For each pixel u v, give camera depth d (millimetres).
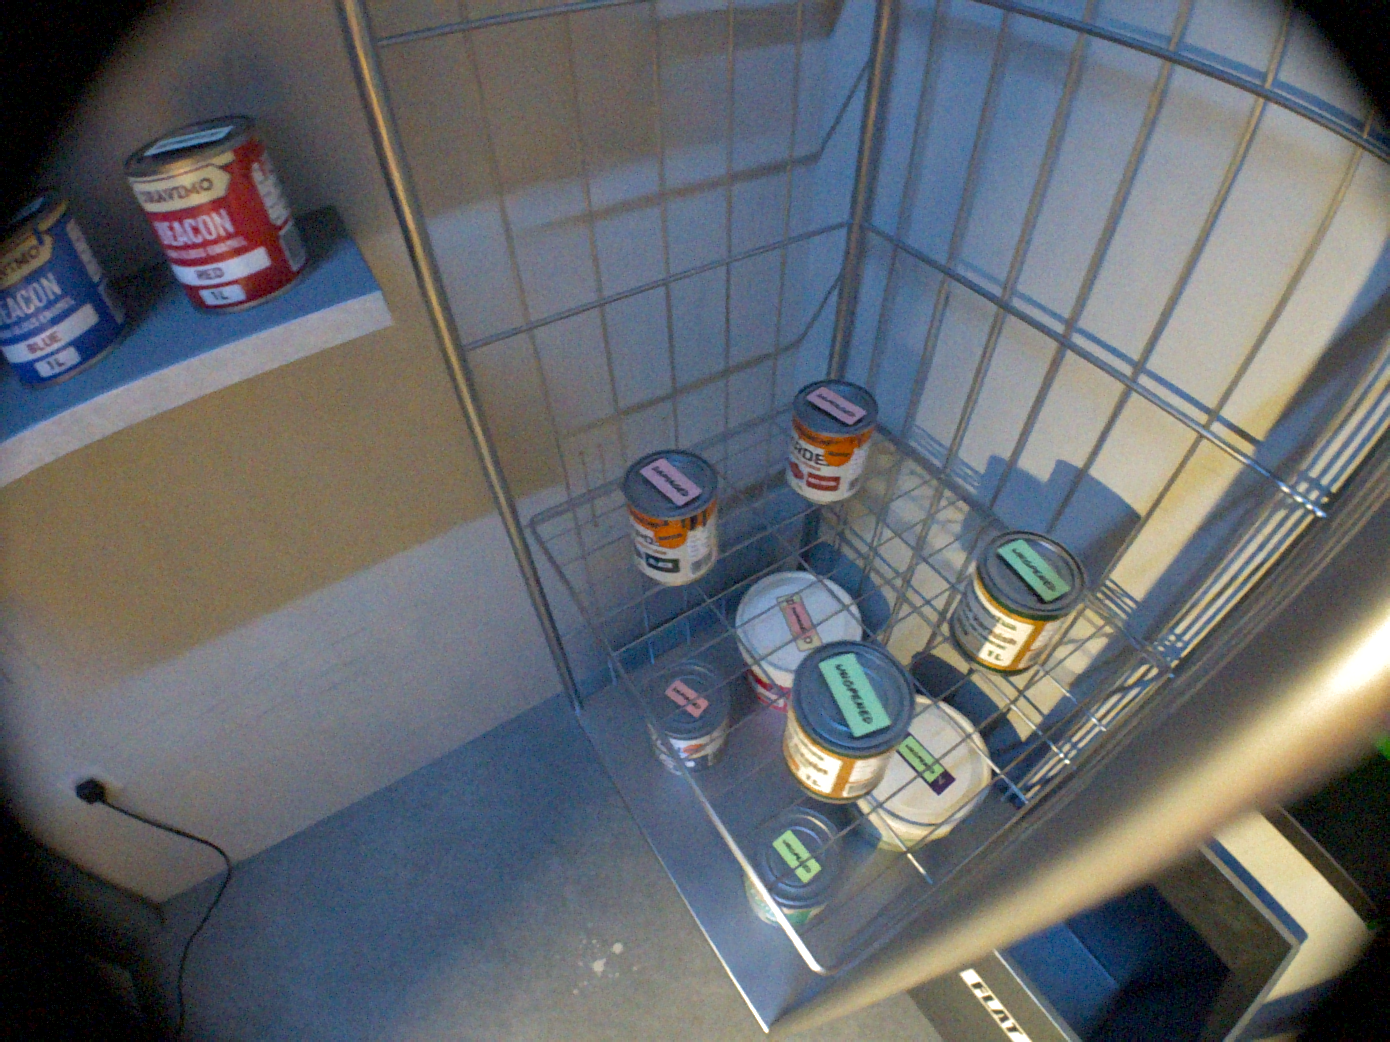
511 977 1163
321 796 1291
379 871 1278
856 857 1161
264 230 507
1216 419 657
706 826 1198
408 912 1230
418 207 587
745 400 1260
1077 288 733
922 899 601
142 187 441
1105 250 684
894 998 1144
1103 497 823
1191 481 710
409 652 1177
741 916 1098
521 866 1296
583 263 889
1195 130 553
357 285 551
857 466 889
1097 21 578
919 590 1251
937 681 1329
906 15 750
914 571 1239
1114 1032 1011
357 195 677
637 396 1098
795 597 1290
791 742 637
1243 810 100
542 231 827
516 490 1080
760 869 1007
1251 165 526
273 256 522
